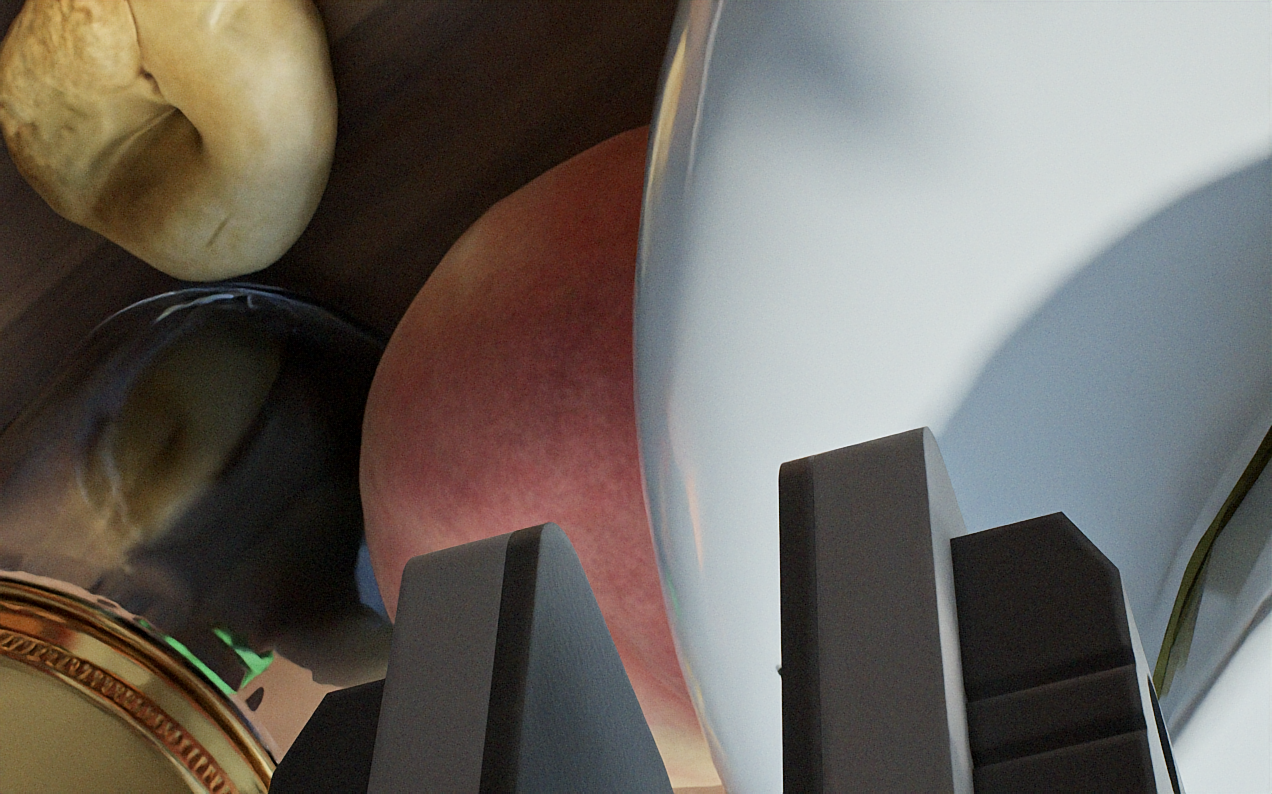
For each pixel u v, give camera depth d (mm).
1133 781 115
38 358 435
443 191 401
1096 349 186
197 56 380
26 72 390
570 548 139
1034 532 129
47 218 422
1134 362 184
